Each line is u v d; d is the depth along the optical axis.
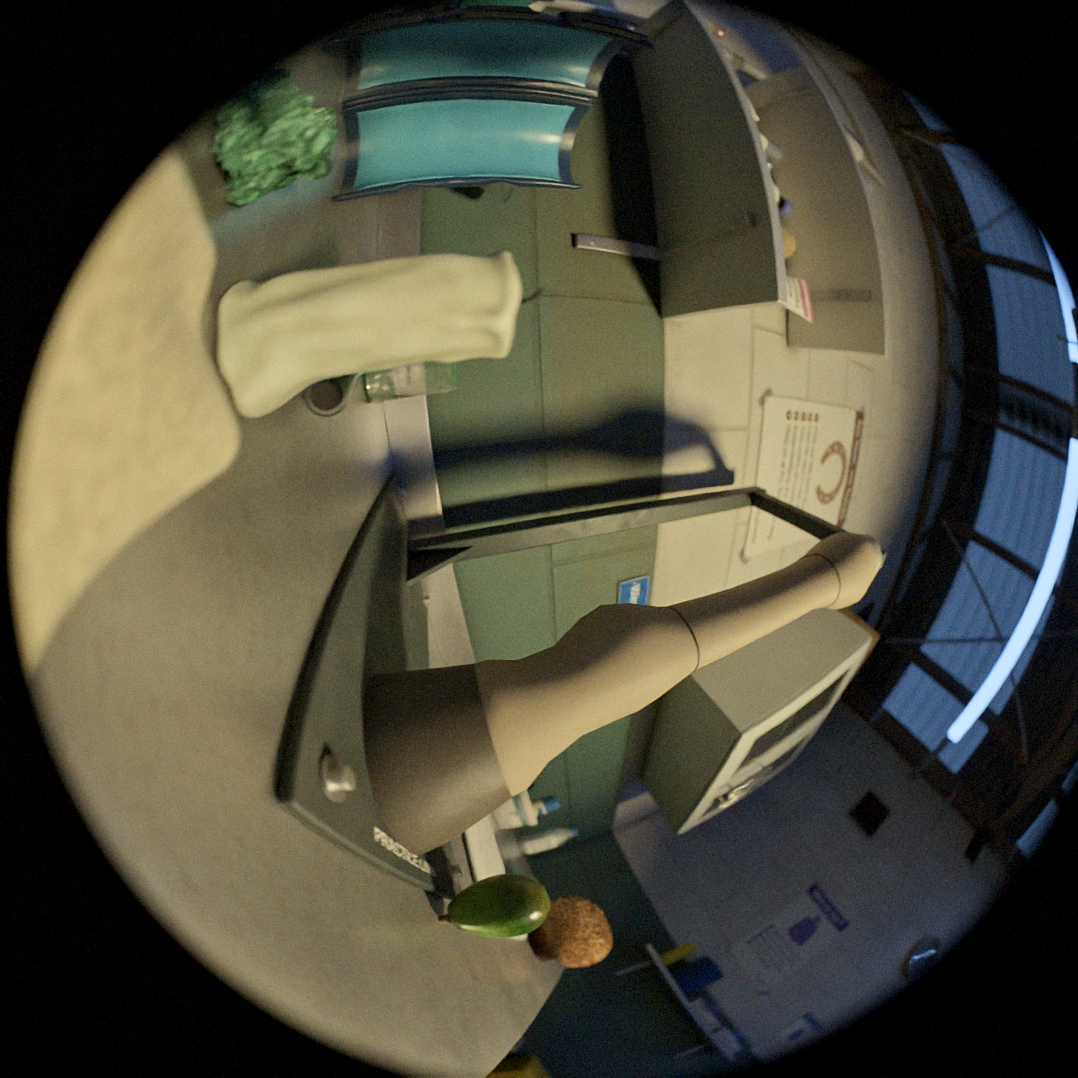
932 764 1.100
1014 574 0.973
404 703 0.166
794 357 0.623
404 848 0.123
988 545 1.184
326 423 0.191
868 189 0.302
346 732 0.124
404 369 0.306
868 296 0.362
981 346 0.988
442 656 0.600
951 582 1.540
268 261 0.081
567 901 0.359
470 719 0.172
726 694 0.700
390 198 0.273
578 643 0.241
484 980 0.093
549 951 0.259
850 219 0.305
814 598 0.310
